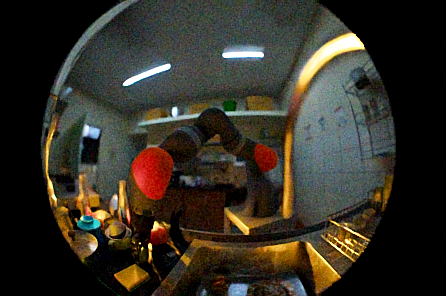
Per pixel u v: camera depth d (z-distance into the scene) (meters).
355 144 0.555
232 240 0.426
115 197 0.460
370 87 0.272
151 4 0.465
